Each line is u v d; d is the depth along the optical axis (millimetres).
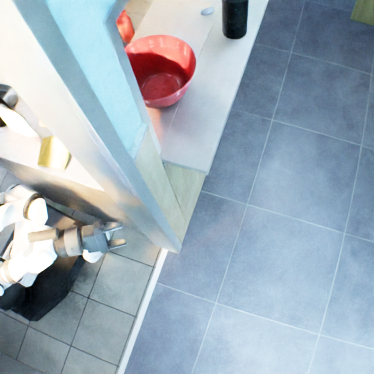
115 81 776
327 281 1960
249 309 1949
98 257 2058
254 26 1396
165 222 1529
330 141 2232
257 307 1949
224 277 2018
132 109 914
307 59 2450
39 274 1929
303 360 1834
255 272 2012
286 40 2518
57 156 1336
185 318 1961
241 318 1937
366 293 1917
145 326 1962
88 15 592
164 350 1912
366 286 1929
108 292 2039
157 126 1276
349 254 1997
